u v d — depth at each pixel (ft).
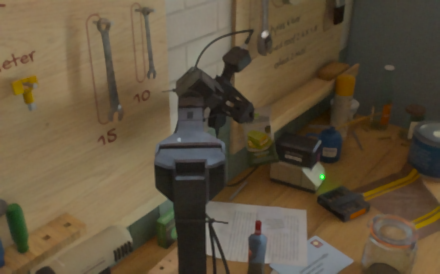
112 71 2.896
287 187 4.592
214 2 3.691
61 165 2.954
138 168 3.524
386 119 5.473
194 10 3.540
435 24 5.218
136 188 3.575
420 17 5.285
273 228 4.063
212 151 2.325
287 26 4.574
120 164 3.361
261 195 4.473
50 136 2.824
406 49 5.511
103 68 2.979
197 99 2.855
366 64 5.876
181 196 2.151
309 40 5.016
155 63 3.325
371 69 5.862
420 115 5.170
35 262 2.763
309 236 3.992
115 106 2.986
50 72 2.690
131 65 3.155
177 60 3.563
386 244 3.296
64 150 2.937
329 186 4.600
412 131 5.256
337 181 4.672
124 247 2.862
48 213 2.991
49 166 2.885
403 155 5.087
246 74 4.272
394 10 5.426
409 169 4.765
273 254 3.785
